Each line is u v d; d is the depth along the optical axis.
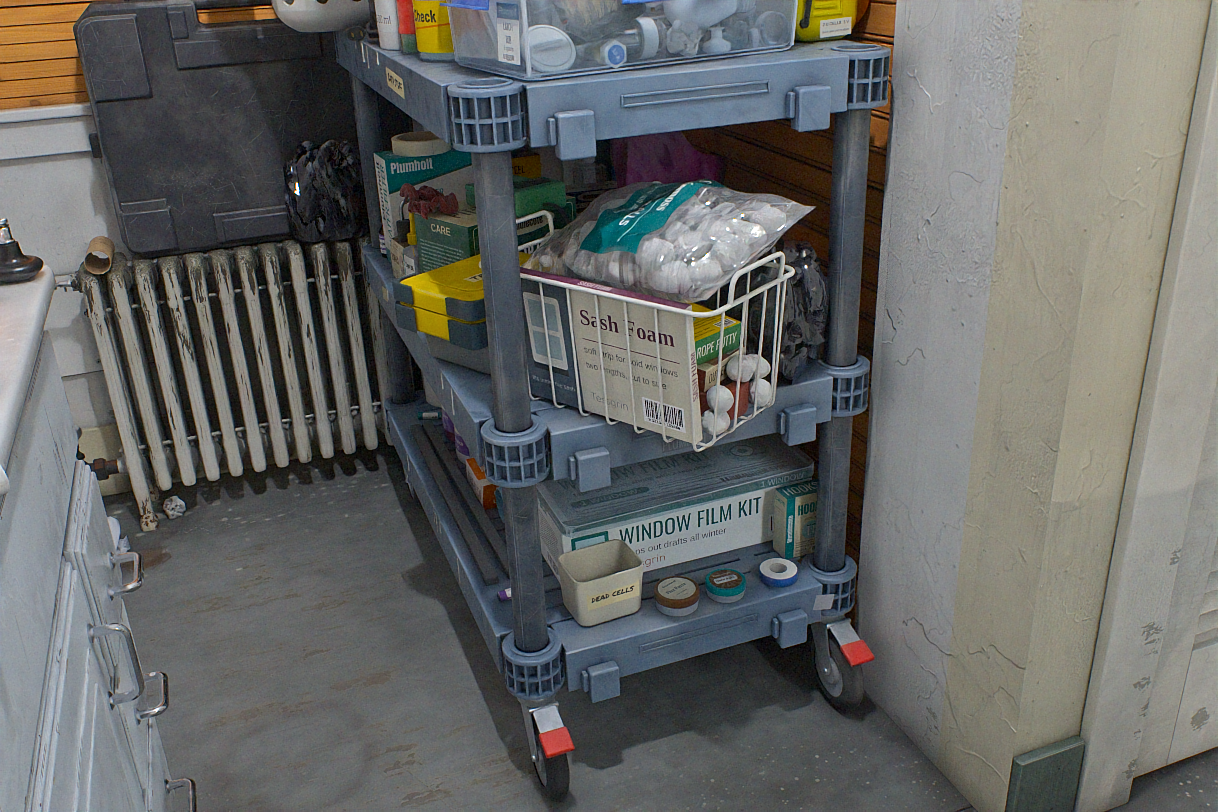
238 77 1.932
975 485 1.275
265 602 1.890
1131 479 1.178
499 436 1.248
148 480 2.228
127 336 1.982
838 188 1.300
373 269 1.887
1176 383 1.129
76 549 0.984
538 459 1.261
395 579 1.939
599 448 1.271
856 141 1.270
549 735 1.372
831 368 1.385
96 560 1.039
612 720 1.580
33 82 1.952
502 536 1.642
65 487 0.995
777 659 1.691
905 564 1.449
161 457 2.088
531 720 1.405
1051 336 1.111
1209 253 1.075
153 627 1.837
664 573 1.533
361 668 1.713
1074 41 1.011
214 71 1.915
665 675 1.667
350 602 1.880
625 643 1.406
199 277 1.988
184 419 2.148
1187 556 1.282
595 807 1.429
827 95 1.190
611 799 1.440
